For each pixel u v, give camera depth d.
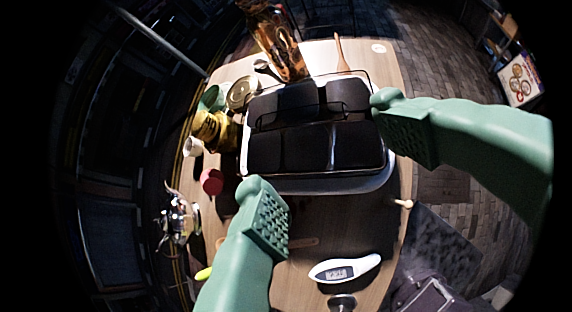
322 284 0.239
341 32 1.289
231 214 0.344
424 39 0.935
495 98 0.490
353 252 0.239
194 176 0.426
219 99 0.384
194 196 0.409
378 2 1.258
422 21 0.965
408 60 0.976
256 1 0.144
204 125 0.262
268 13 0.172
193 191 0.415
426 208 0.338
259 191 0.068
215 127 0.292
